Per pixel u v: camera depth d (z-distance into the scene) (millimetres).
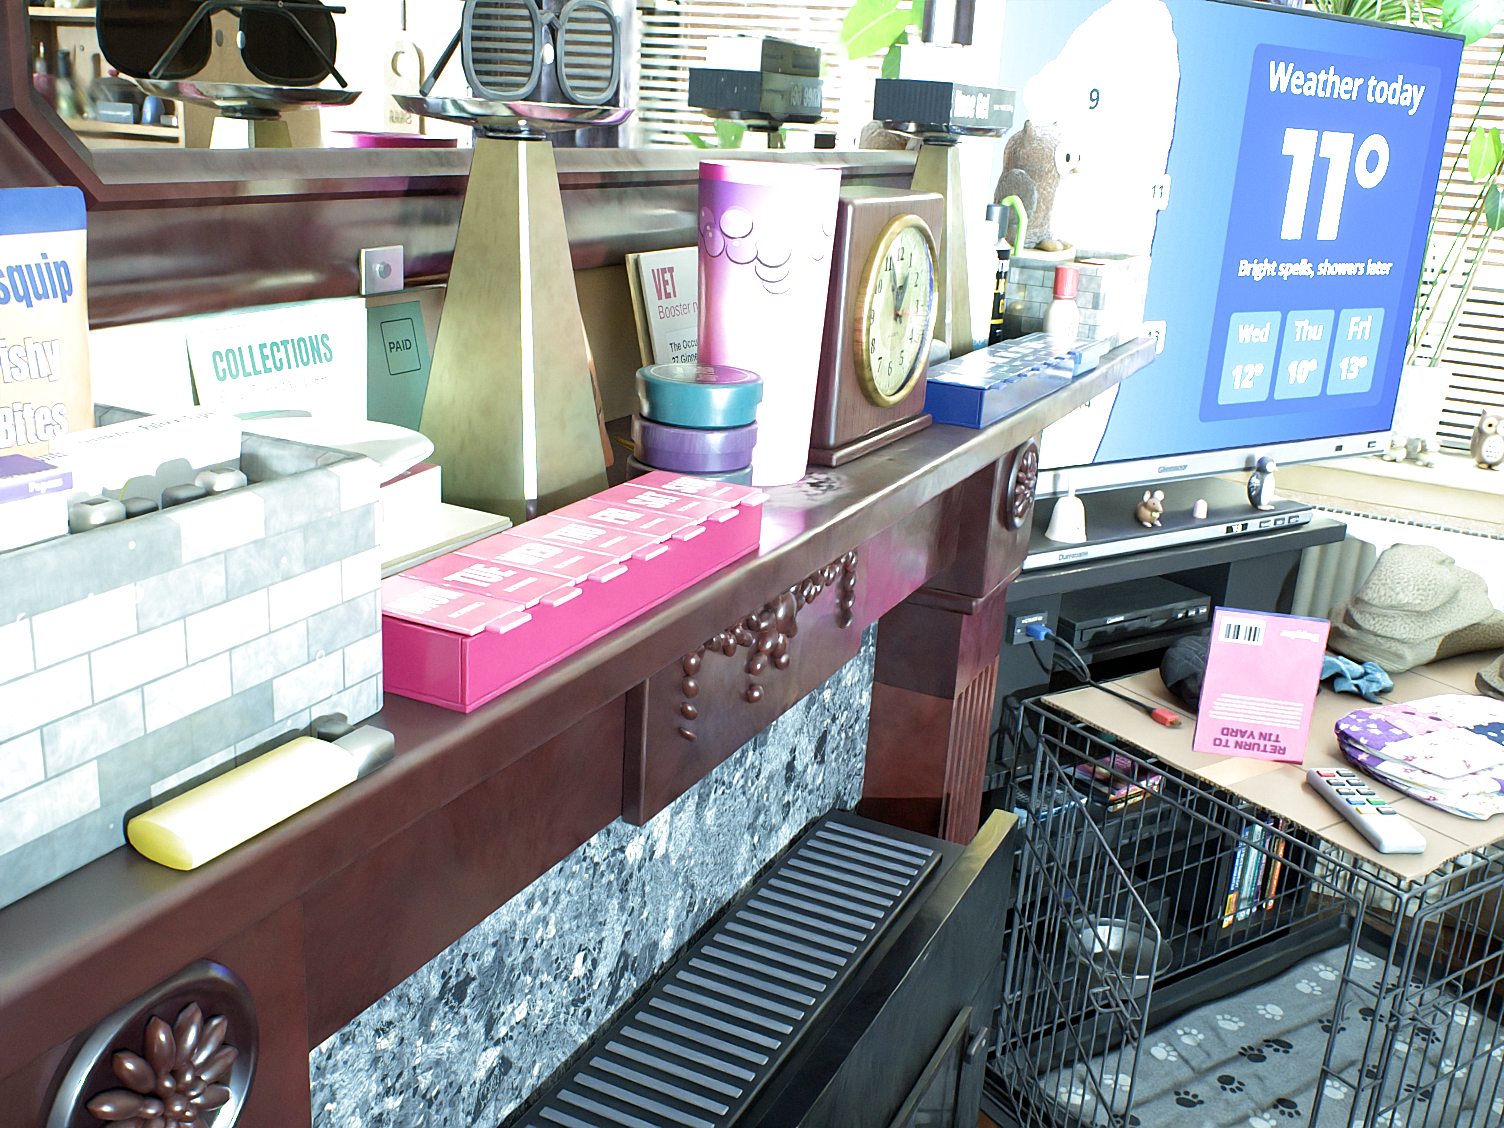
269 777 393
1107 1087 2148
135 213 534
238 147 584
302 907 540
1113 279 1283
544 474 635
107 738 363
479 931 849
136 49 531
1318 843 2536
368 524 443
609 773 807
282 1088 548
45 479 341
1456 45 2229
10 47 470
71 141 506
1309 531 2225
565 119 584
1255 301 2129
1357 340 2300
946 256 1108
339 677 443
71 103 511
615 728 803
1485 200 2408
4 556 331
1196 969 2491
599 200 816
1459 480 2479
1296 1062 2234
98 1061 449
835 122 1114
